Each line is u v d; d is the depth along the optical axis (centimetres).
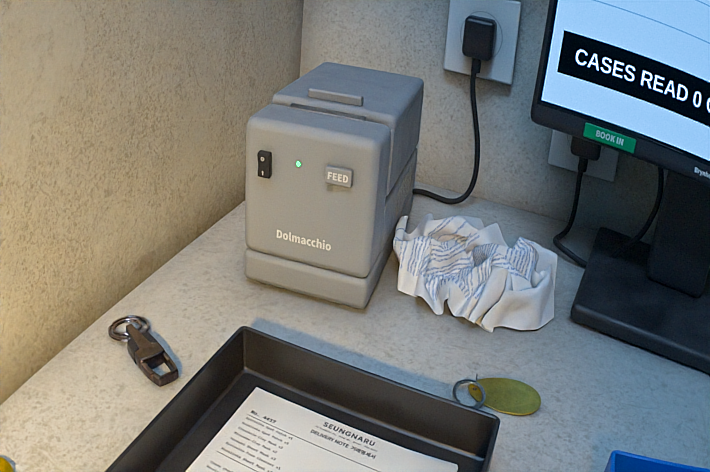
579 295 54.6
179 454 36.7
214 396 41.0
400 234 58.0
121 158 49.7
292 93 54.3
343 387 41.5
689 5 46.2
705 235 53.6
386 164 50.7
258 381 43.6
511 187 74.4
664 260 56.7
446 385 45.8
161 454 35.6
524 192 74.0
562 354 50.0
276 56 72.9
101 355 44.3
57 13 38.6
